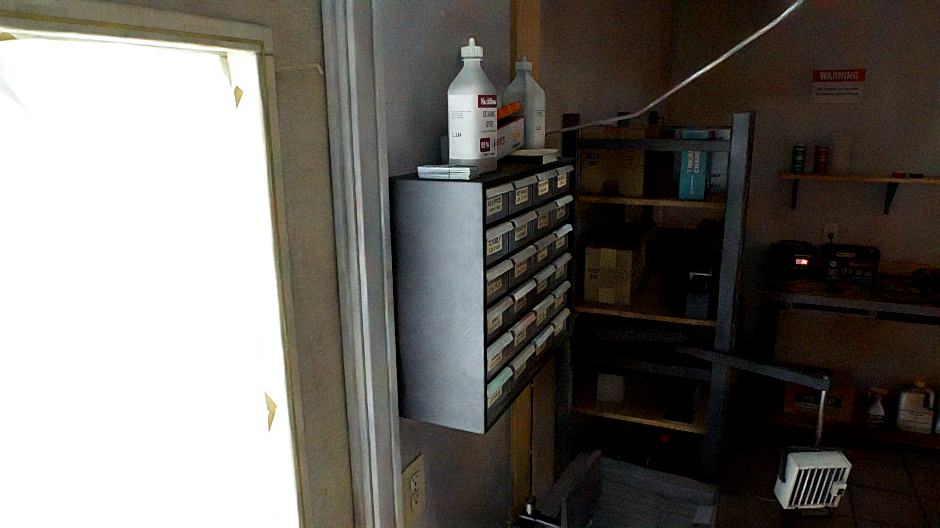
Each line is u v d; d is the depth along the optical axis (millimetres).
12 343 527
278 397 865
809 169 3569
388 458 1051
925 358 3534
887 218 3461
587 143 1806
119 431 629
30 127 526
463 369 994
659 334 1586
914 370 3571
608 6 2214
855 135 3436
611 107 2393
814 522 2812
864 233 3525
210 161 705
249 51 729
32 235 536
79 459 593
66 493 584
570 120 1799
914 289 3217
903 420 3220
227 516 779
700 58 3674
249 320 787
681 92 3759
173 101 653
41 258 544
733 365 1500
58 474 575
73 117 559
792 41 3459
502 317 1092
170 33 626
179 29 636
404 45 1002
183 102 664
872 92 3357
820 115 3485
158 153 643
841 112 3439
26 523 551
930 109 3264
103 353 606
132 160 617
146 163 632
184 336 695
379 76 914
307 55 839
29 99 523
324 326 928
